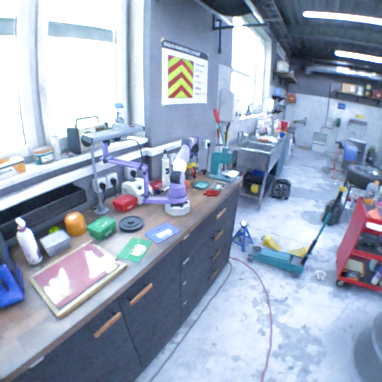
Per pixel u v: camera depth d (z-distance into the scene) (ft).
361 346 3.291
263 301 5.403
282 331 4.444
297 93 22.849
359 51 15.789
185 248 3.776
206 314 5.094
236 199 5.834
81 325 1.896
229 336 4.459
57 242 2.761
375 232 4.393
